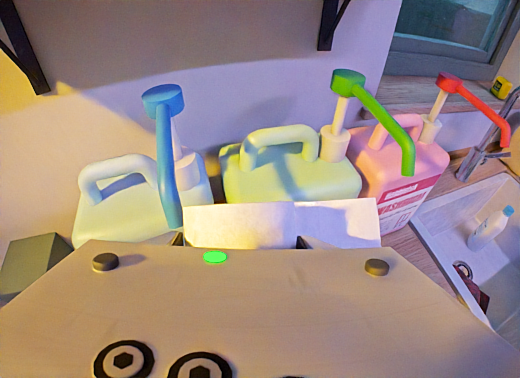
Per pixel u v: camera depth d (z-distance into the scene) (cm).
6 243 41.8
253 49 32.2
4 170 30.9
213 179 48.5
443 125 58.2
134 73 29.4
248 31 30.0
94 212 26.2
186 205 27.4
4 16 17.4
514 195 64.8
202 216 10.8
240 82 35.5
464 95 28.5
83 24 22.5
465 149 70.8
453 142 66.4
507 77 66.0
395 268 5.4
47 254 40.4
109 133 34.3
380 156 34.4
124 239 25.4
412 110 47.6
